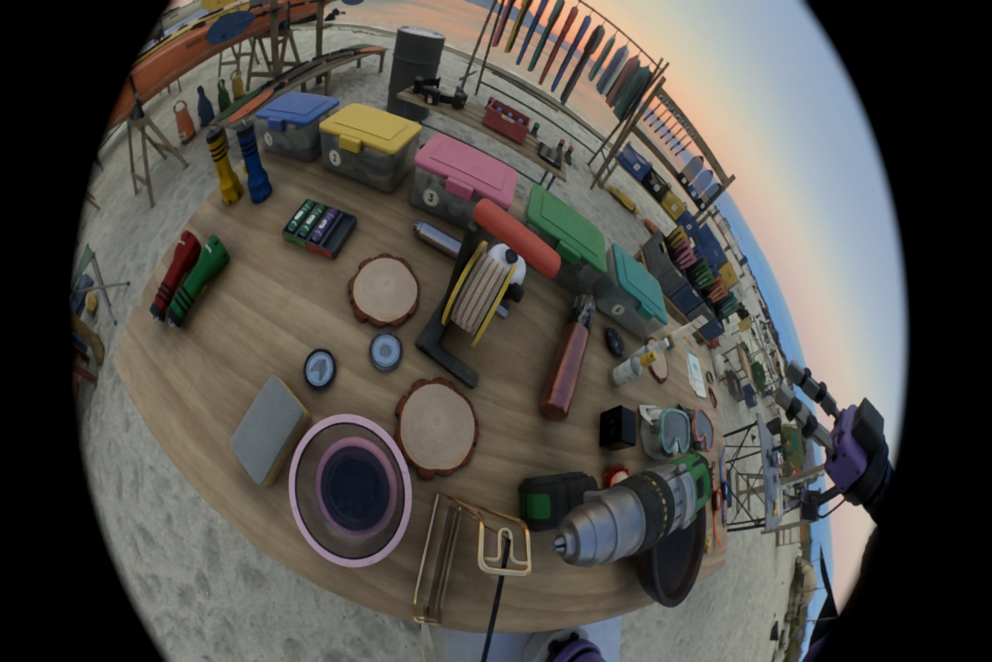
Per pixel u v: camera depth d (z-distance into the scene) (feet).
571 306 1.652
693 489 0.468
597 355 1.575
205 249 0.654
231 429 0.628
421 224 1.312
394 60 4.663
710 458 1.789
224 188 0.815
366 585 0.657
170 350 0.524
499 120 4.255
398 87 5.207
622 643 2.660
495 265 0.971
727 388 8.509
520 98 11.106
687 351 2.239
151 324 0.461
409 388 1.044
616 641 1.119
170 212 2.062
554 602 0.864
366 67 7.176
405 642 1.945
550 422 1.246
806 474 3.022
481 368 1.216
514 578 0.868
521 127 4.259
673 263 5.476
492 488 1.009
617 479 1.152
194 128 2.634
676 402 1.807
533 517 0.890
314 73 4.240
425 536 0.829
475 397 1.147
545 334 1.460
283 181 1.145
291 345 0.883
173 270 0.543
